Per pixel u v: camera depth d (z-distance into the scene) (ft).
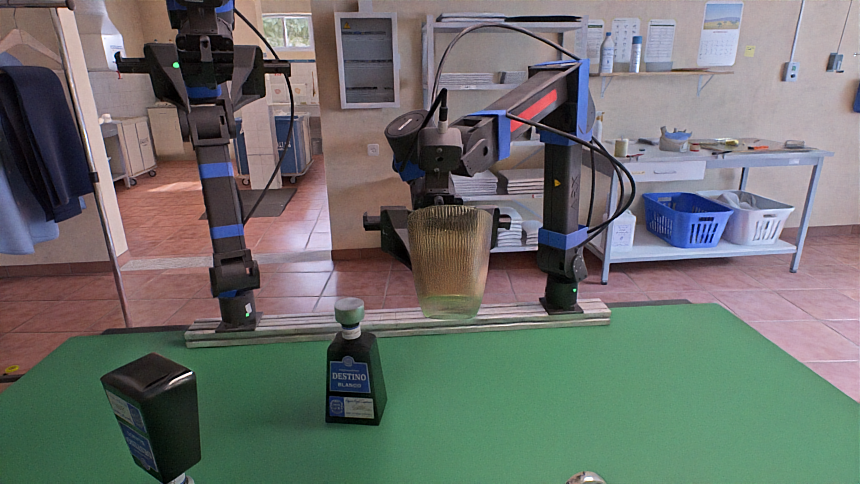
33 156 5.693
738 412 2.369
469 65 11.481
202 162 2.735
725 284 10.942
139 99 26.258
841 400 2.446
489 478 2.002
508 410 2.403
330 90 11.308
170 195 19.676
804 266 11.883
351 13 10.467
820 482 1.964
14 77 5.264
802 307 9.847
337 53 10.686
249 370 2.753
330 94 11.336
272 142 19.697
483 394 2.524
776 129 12.864
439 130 1.755
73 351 2.964
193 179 22.649
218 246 2.782
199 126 2.711
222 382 2.648
